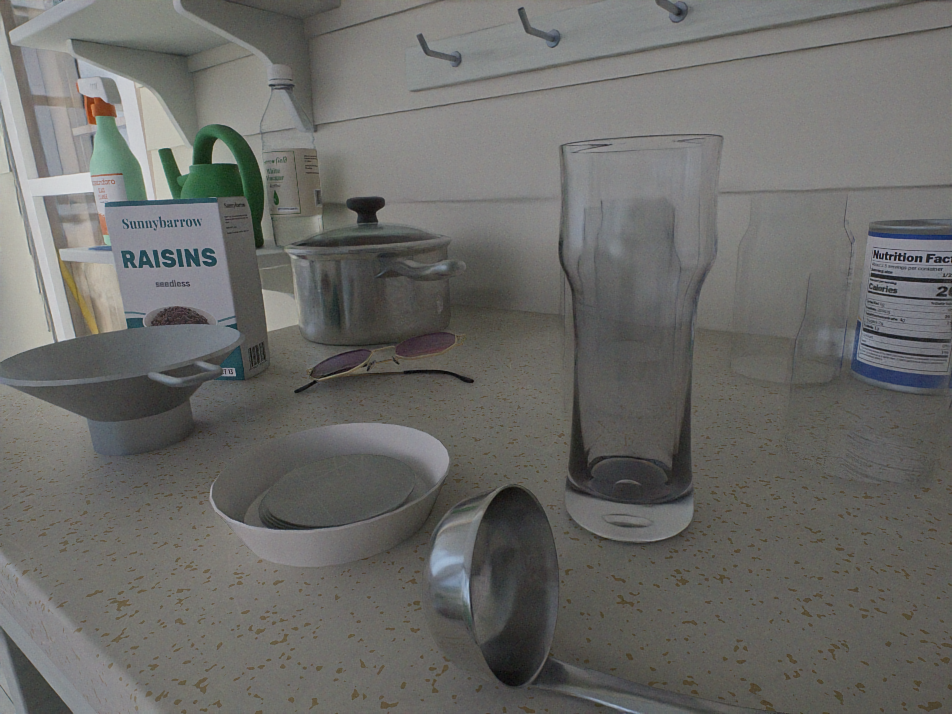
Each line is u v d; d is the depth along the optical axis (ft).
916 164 1.536
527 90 2.136
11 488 1.046
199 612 0.709
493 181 2.320
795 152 1.693
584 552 0.794
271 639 0.661
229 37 2.491
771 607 0.677
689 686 0.576
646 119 1.926
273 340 2.061
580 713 0.552
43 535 0.891
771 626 0.649
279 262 2.488
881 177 1.585
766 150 1.736
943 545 0.776
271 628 0.678
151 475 1.073
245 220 1.595
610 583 0.730
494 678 0.514
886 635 0.629
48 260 5.452
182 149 3.622
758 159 1.752
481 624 0.636
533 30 1.880
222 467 1.093
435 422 1.264
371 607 0.705
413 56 2.359
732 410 1.261
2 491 1.036
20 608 0.817
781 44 1.646
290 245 1.992
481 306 2.524
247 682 0.603
